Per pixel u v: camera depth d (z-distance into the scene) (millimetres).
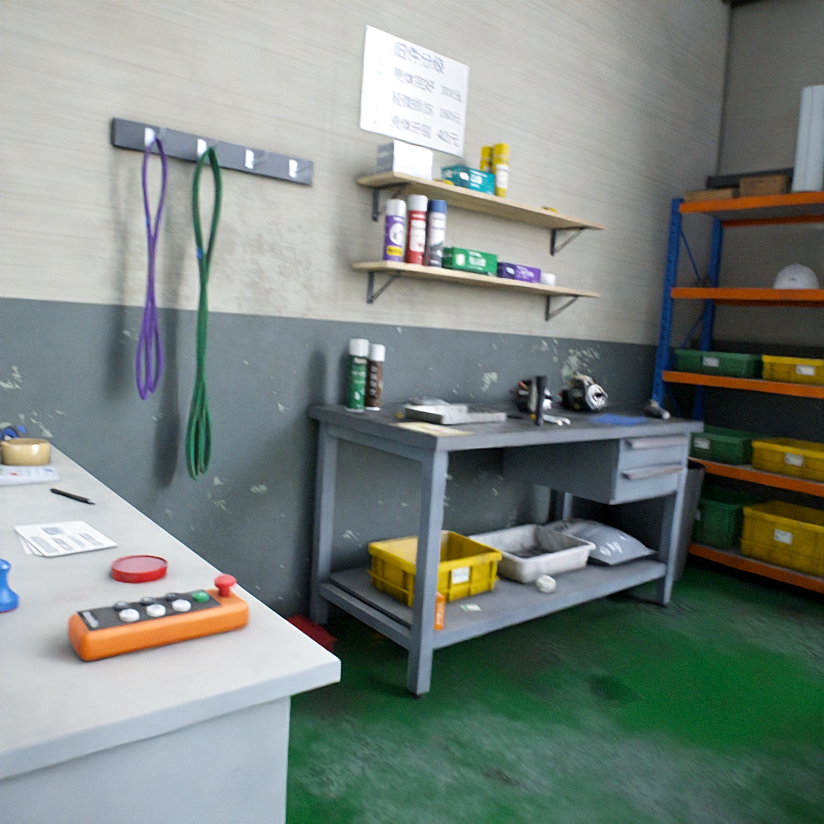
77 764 604
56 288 1915
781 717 2108
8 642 727
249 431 2355
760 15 3812
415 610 2086
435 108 2665
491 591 2496
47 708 611
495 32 2816
